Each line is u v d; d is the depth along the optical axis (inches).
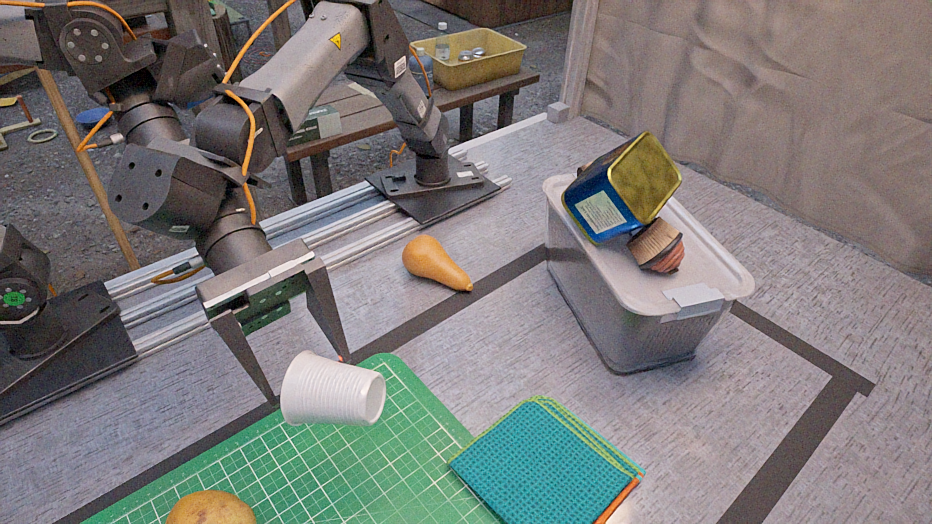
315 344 30.18
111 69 21.06
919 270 36.19
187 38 23.06
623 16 45.90
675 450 25.86
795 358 30.38
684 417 27.27
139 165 17.09
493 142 48.24
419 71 85.21
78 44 20.08
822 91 36.69
